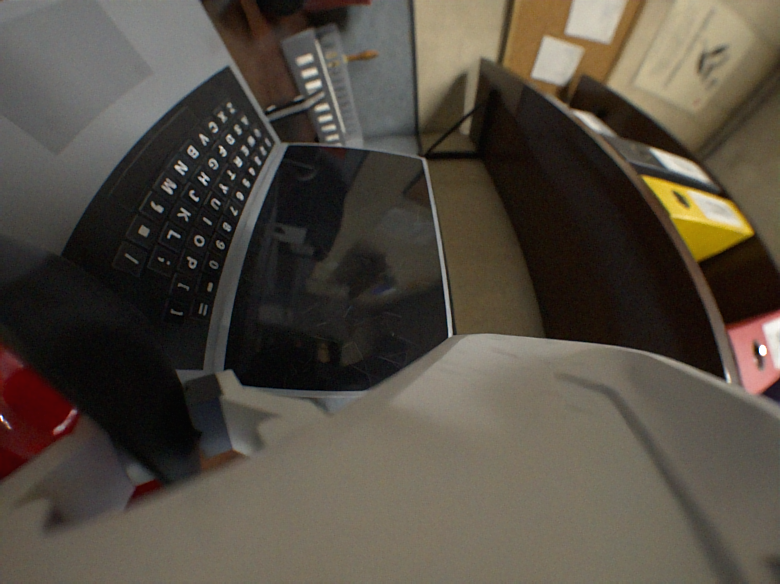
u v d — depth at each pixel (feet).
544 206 1.012
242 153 0.531
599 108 1.027
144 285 0.278
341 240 0.639
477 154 1.789
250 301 0.520
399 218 0.715
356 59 1.215
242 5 0.338
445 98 1.722
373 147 2.145
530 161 1.045
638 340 0.478
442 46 1.213
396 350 0.560
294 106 0.623
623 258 0.538
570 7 0.600
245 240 0.575
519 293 1.258
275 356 0.489
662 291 0.384
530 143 0.991
